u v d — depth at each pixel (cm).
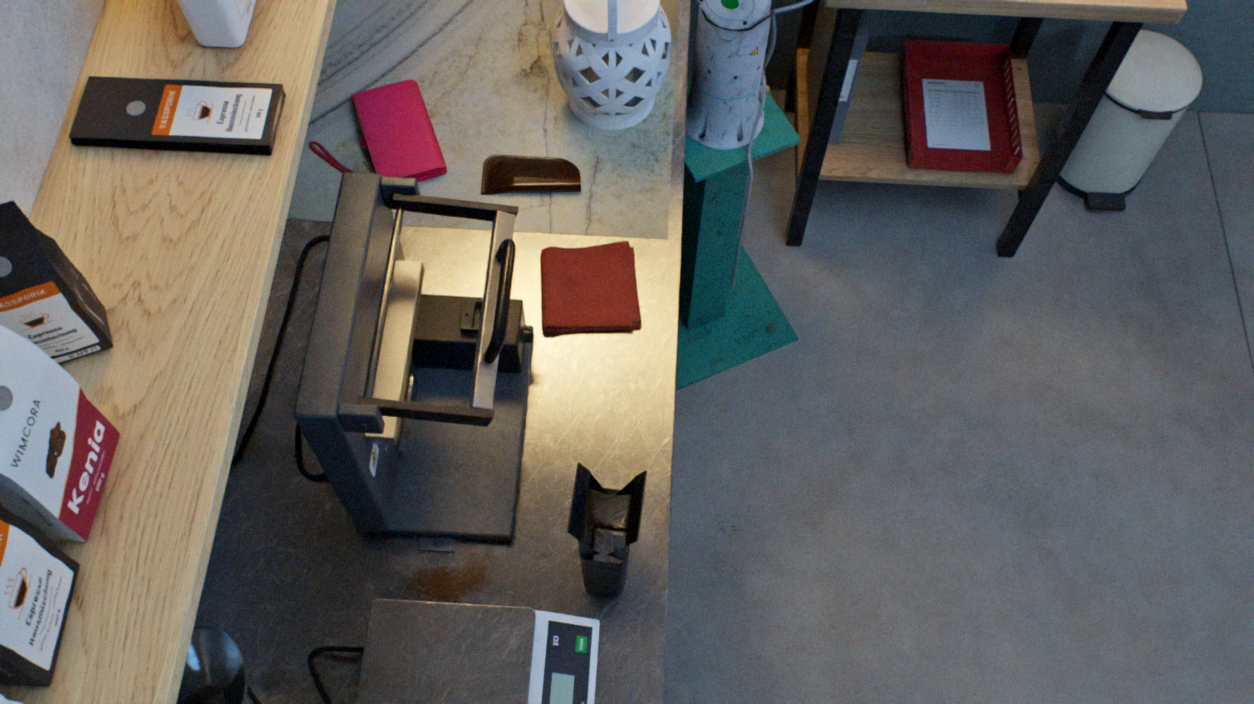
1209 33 292.3
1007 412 275.1
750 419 273.9
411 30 209.6
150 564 105.8
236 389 114.0
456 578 163.1
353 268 140.7
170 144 126.6
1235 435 272.7
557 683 151.6
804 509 263.6
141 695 100.5
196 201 124.3
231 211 123.7
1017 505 264.4
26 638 95.7
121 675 101.2
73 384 101.6
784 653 248.6
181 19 136.1
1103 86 238.1
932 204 302.5
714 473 267.5
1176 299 289.7
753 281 289.9
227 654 149.3
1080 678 246.5
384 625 152.4
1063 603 253.9
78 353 114.5
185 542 106.8
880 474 267.7
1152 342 284.0
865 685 245.6
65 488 101.5
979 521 262.5
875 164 277.3
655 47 185.0
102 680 101.0
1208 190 305.0
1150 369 280.6
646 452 172.0
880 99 286.4
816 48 275.0
